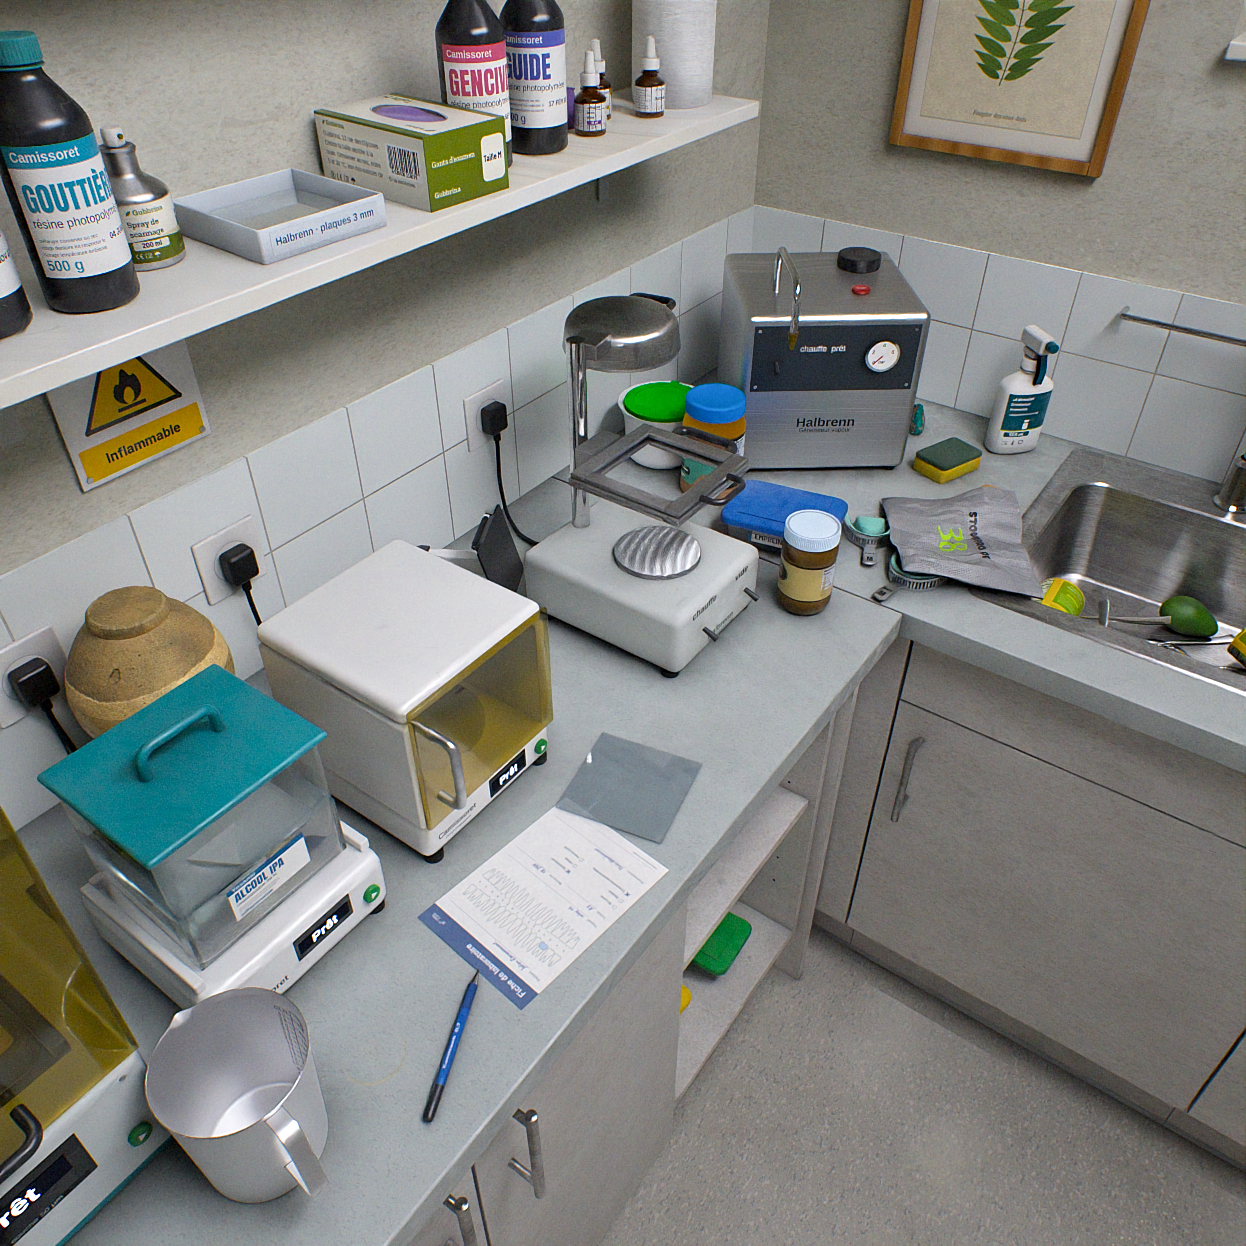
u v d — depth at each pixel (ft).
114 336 2.535
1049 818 4.785
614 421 5.739
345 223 3.072
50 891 3.360
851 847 5.740
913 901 5.662
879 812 5.456
